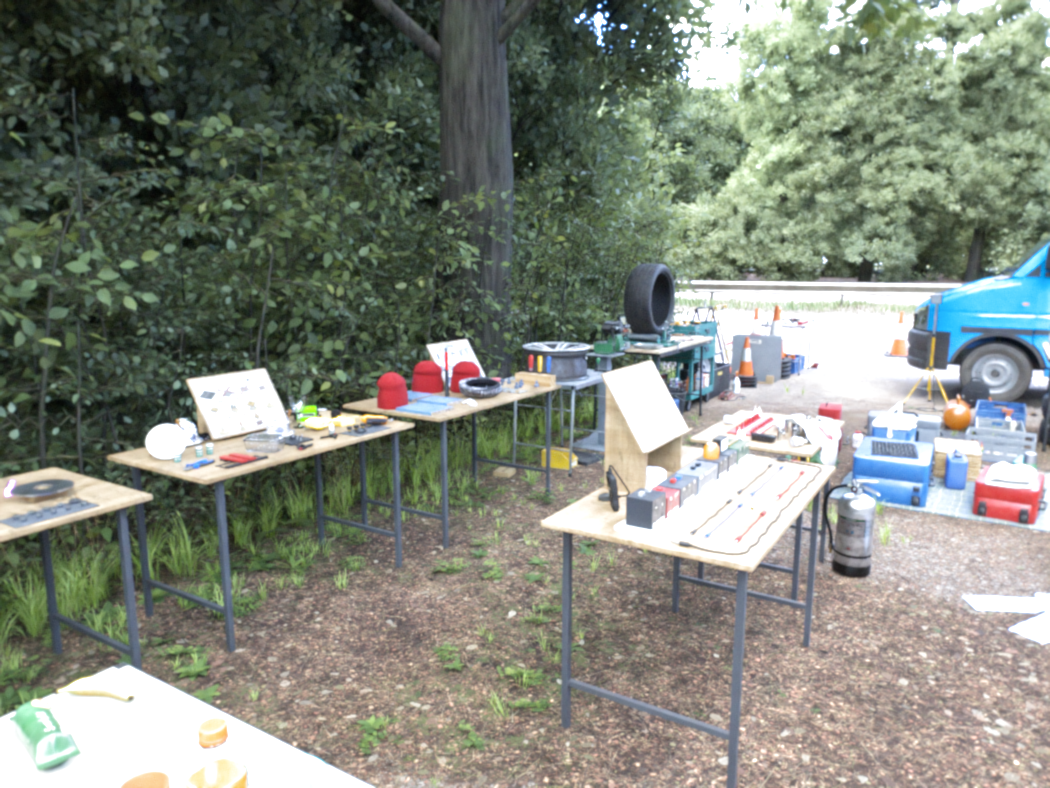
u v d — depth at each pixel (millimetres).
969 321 8325
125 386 3864
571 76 9584
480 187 6042
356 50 6775
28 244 3449
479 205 5852
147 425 4416
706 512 2499
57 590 3460
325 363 5821
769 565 3518
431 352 4903
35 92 5322
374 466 4980
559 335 7504
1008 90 31646
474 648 3112
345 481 5181
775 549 4181
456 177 6292
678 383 8358
